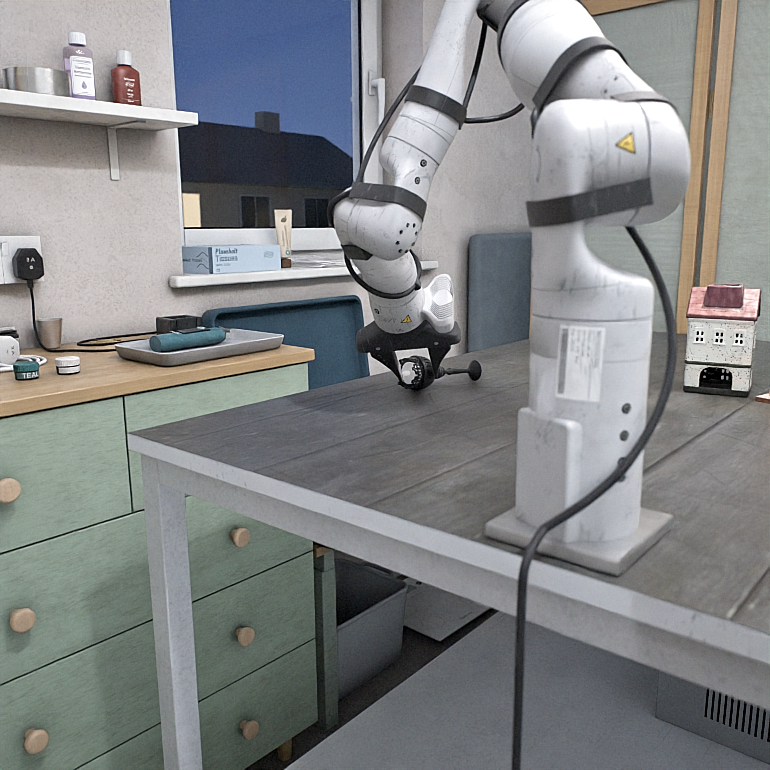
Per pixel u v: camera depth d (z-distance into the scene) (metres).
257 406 1.073
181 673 0.995
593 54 0.627
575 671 1.495
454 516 0.663
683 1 1.727
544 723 1.339
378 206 0.857
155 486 0.935
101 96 1.492
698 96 1.729
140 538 1.192
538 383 0.582
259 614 1.404
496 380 1.243
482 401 1.096
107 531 1.147
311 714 1.549
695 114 1.739
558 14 0.667
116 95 1.464
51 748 1.125
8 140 1.375
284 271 1.859
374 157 2.290
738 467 0.792
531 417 0.593
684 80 1.752
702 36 1.703
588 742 1.289
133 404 1.151
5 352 1.243
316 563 1.606
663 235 1.841
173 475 0.904
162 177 1.615
